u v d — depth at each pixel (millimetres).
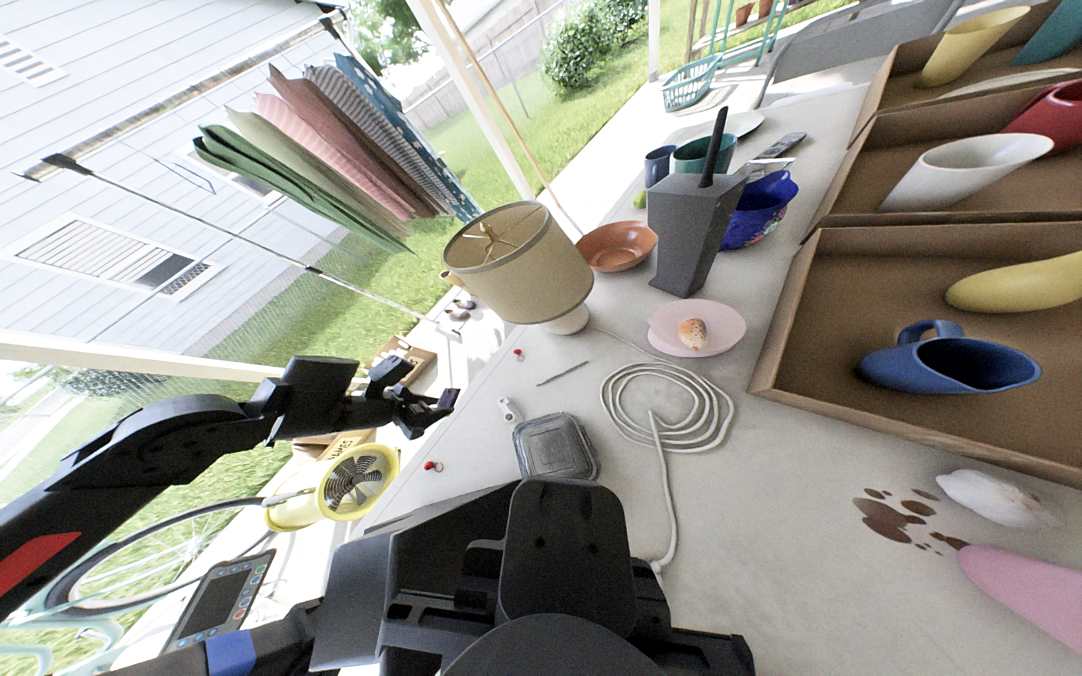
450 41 1324
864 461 247
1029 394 227
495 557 126
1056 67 392
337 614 192
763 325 358
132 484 158
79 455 157
